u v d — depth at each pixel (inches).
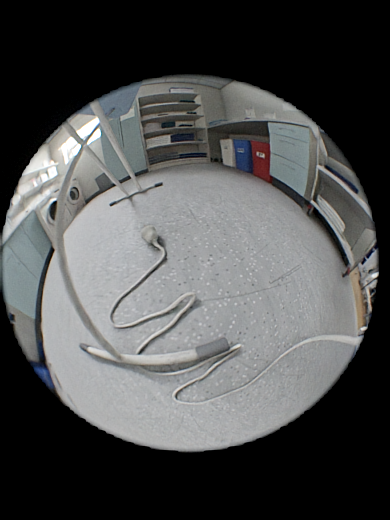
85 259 12.10
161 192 20.11
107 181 42.06
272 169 19.26
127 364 5.05
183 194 18.10
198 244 11.05
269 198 17.66
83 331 6.09
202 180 23.09
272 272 8.61
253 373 3.88
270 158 16.67
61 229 2.61
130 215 16.18
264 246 10.30
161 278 9.41
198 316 7.51
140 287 9.09
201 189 19.07
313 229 12.18
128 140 20.01
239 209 14.27
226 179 23.90
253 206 14.92
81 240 15.90
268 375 3.07
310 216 15.88
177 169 37.85
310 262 8.25
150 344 6.42
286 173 14.41
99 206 26.61
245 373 4.13
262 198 17.19
